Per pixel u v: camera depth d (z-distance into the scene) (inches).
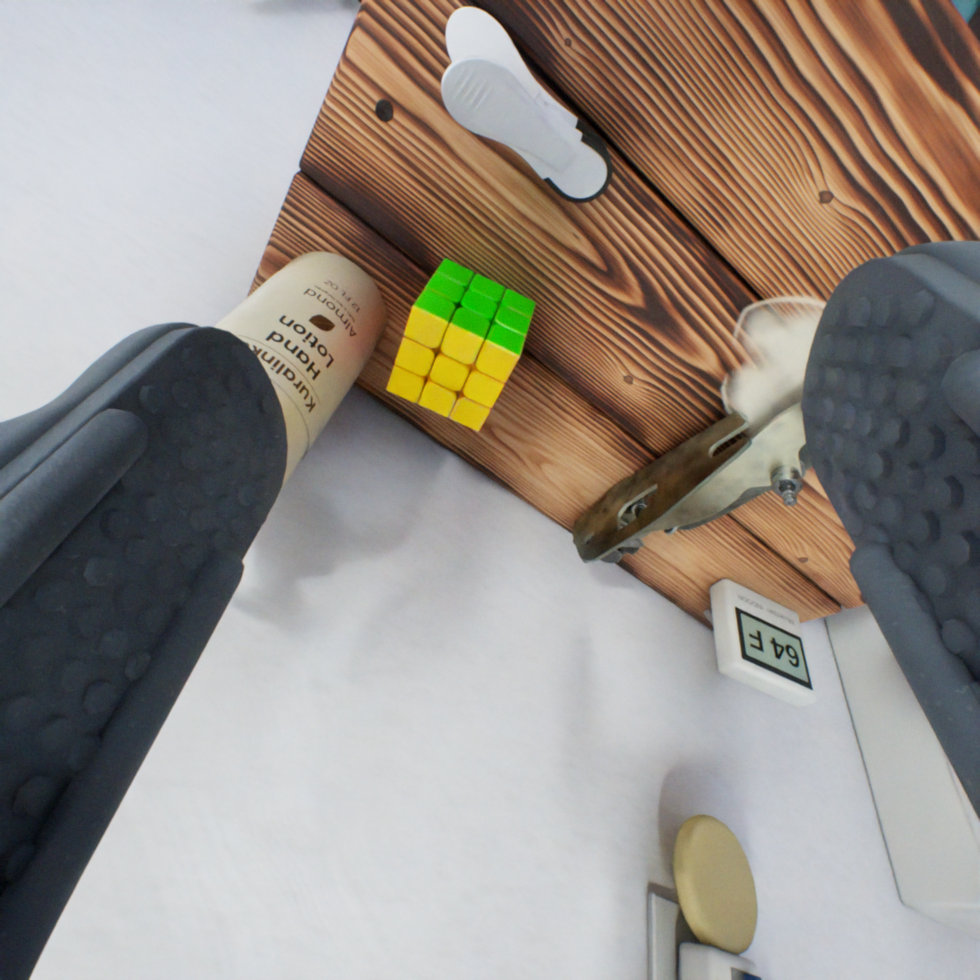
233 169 15.46
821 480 2.46
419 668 11.18
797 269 9.46
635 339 11.18
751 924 11.62
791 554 14.82
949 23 6.85
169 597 2.22
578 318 11.12
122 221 12.20
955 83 7.27
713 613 15.80
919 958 16.57
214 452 2.51
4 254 10.15
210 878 7.51
